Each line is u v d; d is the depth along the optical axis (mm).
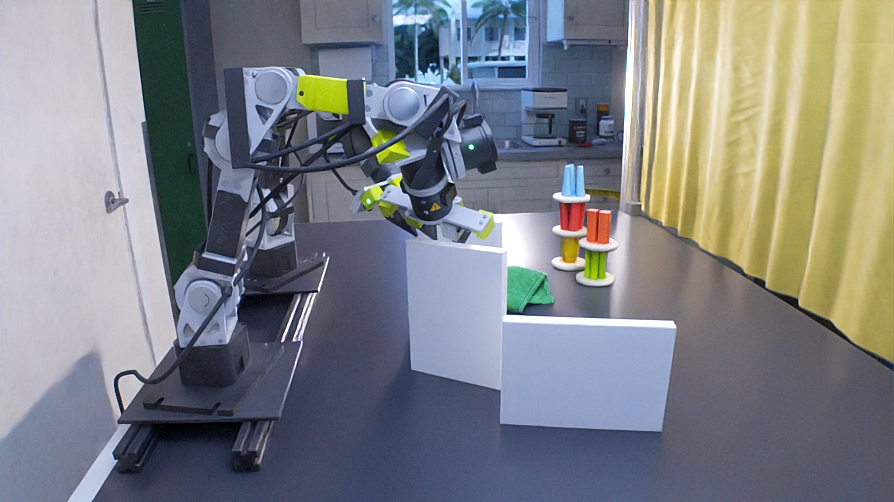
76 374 1314
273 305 1091
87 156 1424
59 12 1267
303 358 884
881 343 802
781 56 1014
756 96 1122
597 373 663
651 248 1375
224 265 673
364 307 1073
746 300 1049
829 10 878
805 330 914
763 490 560
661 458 625
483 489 592
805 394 728
